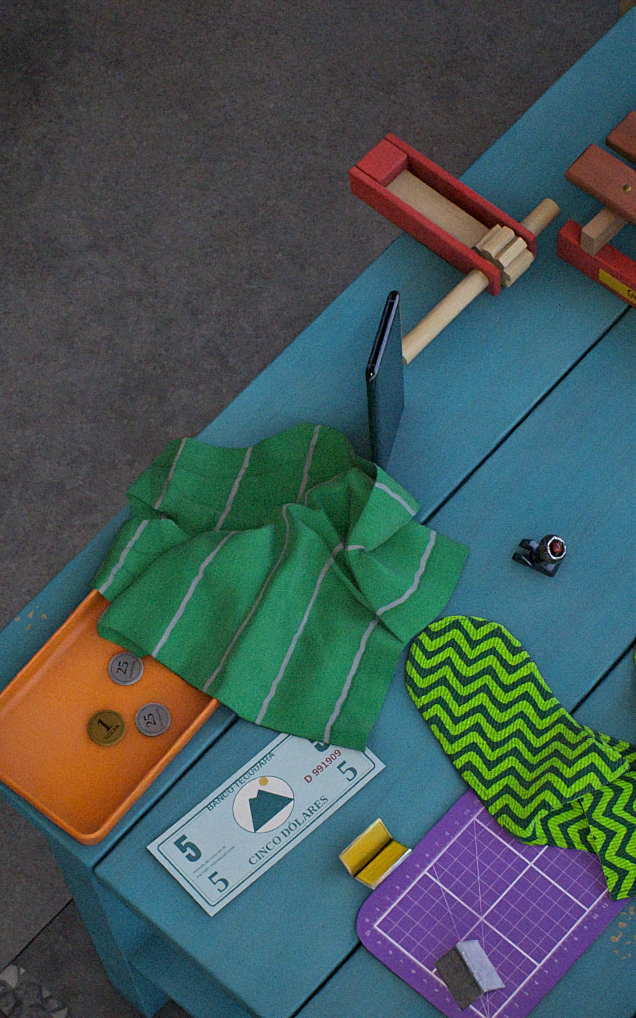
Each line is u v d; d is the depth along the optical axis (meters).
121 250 2.844
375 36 2.948
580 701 1.807
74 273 2.835
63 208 2.871
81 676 1.827
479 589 1.842
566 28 2.939
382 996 1.721
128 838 1.778
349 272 2.816
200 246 2.841
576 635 1.823
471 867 1.753
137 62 2.950
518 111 2.894
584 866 1.749
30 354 2.795
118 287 2.824
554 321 1.931
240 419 1.910
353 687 1.813
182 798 1.788
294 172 2.875
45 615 1.852
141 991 2.393
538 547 1.841
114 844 1.782
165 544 1.843
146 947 2.303
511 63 2.922
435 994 1.717
